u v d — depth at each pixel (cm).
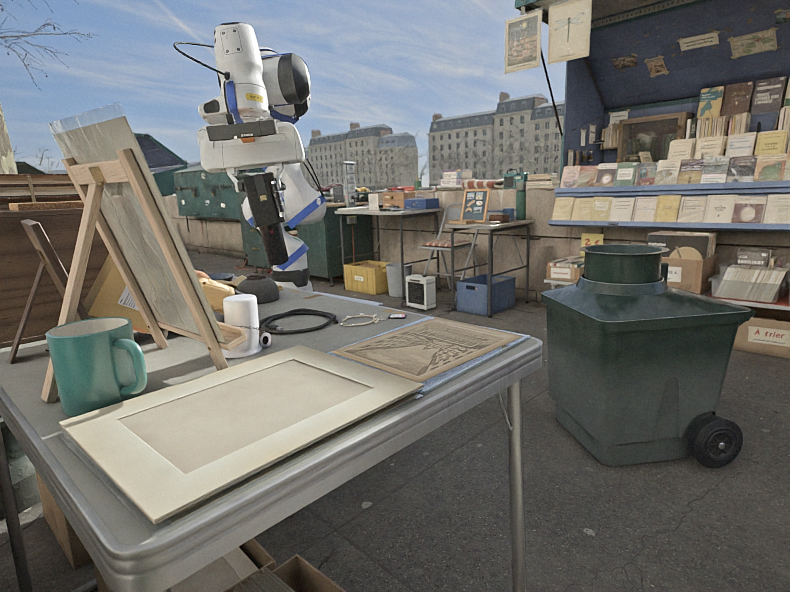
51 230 85.3
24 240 82.9
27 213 82.7
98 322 60.6
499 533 138.3
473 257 431.6
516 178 395.8
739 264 282.5
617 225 315.1
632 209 312.7
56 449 49.1
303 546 136.3
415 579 123.6
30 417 56.4
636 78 351.7
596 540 134.8
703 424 162.8
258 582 94.7
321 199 155.5
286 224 158.9
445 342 74.7
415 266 481.2
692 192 291.8
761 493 152.8
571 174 345.0
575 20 265.3
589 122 370.7
